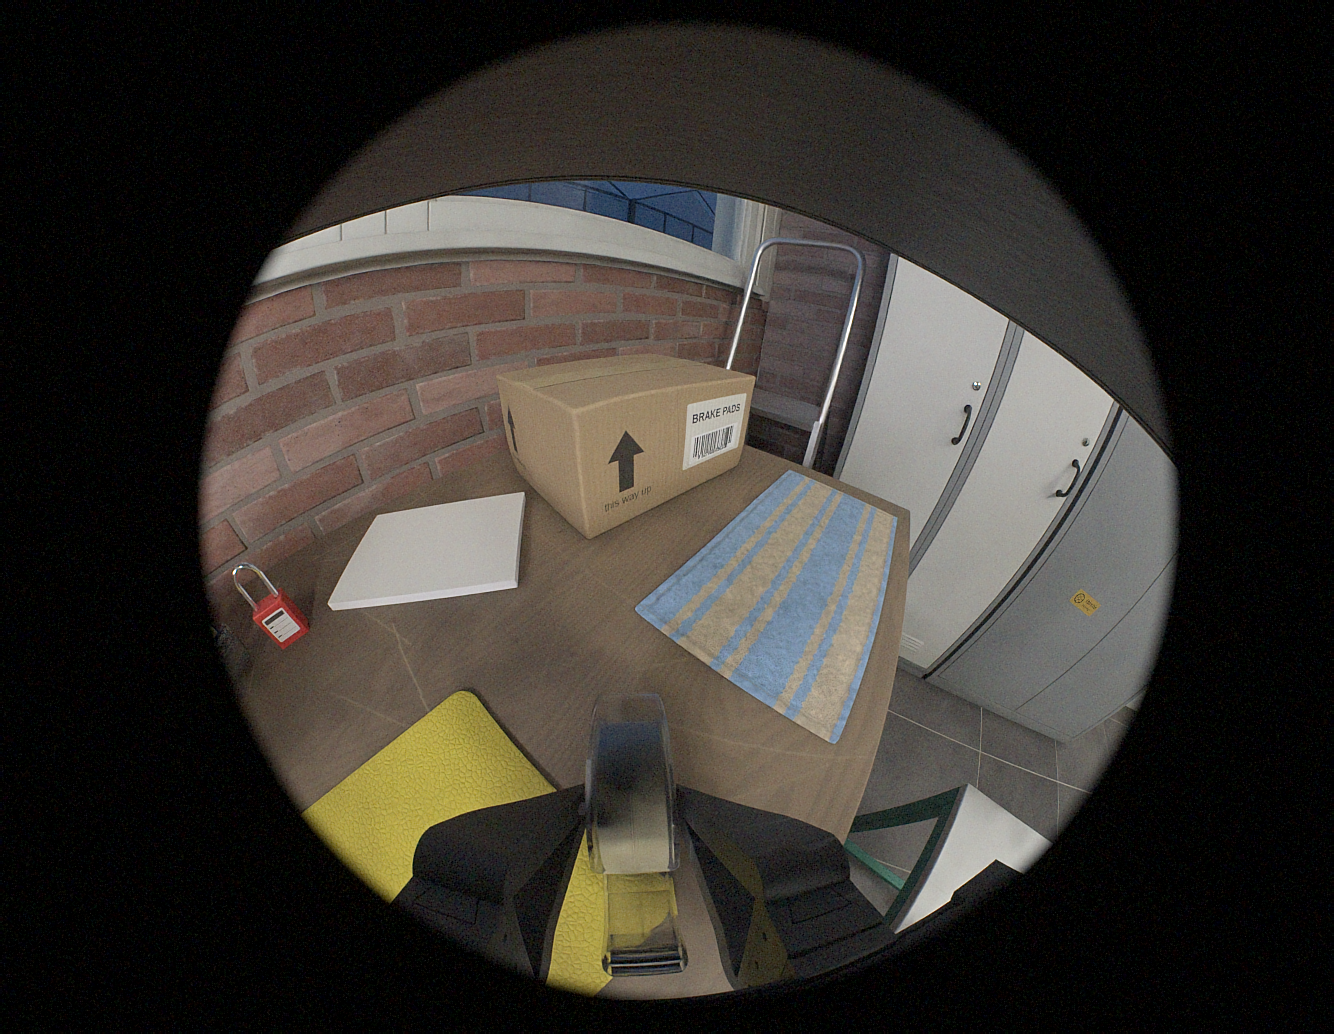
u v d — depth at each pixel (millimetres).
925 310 536
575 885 87
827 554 322
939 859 151
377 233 204
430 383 364
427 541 265
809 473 487
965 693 837
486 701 166
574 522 315
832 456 1283
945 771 644
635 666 207
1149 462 265
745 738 169
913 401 653
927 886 131
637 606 249
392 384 314
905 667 985
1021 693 677
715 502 391
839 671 208
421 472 404
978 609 725
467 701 160
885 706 184
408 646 181
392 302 263
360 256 181
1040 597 577
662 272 636
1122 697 370
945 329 527
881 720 175
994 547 642
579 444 250
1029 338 405
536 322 468
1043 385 424
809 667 212
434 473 427
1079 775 422
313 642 150
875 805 603
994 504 608
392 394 320
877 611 258
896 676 974
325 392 235
